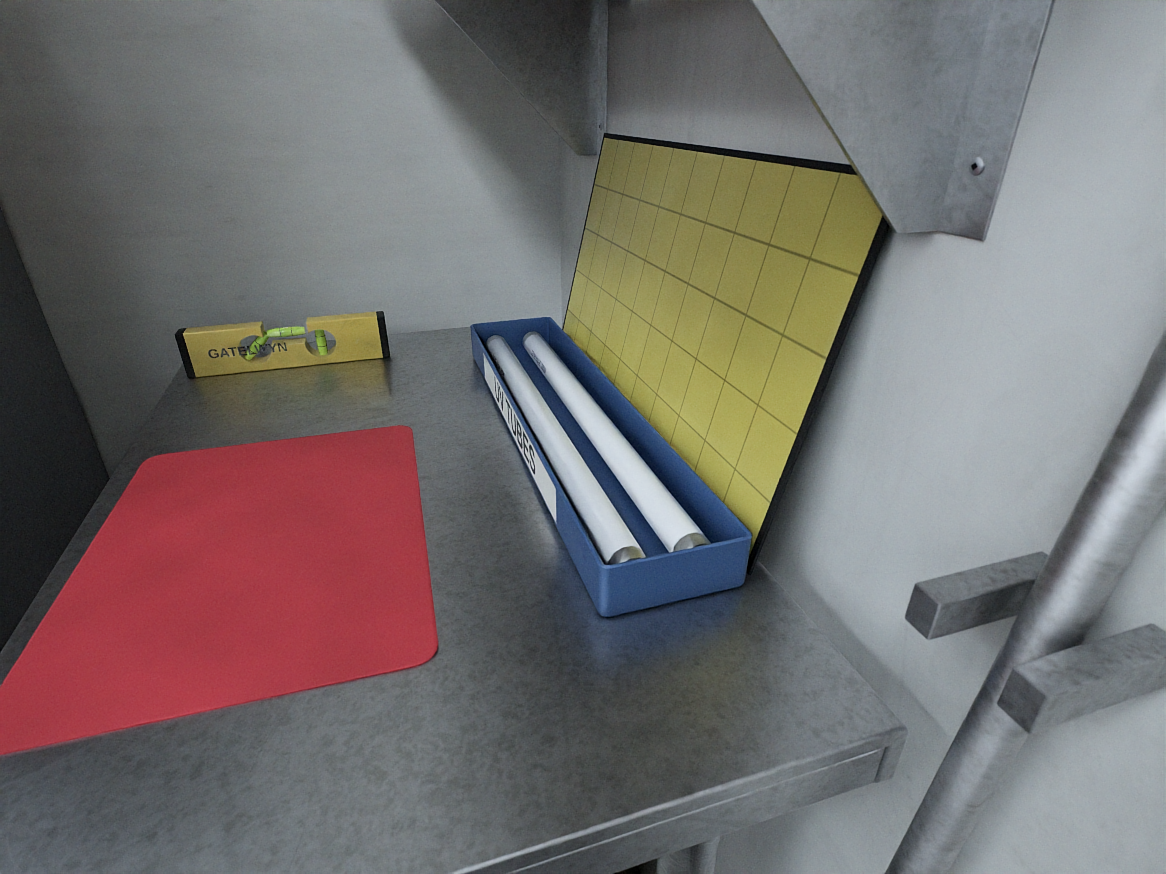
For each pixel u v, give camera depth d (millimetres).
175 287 801
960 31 267
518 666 351
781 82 406
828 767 312
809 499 440
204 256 796
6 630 605
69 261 756
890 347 350
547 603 395
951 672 341
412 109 794
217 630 373
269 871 258
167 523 467
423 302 904
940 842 299
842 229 358
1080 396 257
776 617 384
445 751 305
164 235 773
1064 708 220
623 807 281
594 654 358
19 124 688
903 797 392
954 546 328
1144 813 256
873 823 424
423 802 283
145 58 695
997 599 262
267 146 765
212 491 505
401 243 860
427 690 337
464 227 876
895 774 396
